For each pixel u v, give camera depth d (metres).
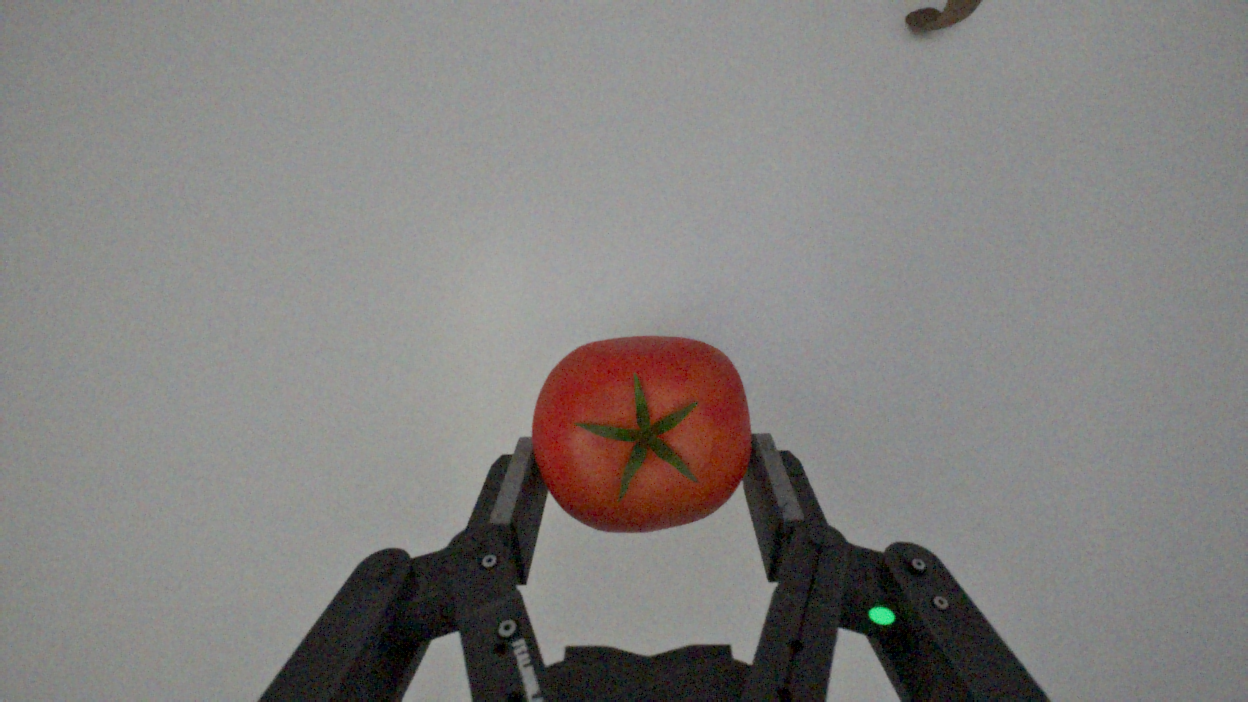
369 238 0.268
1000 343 0.263
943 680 0.090
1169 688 0.279
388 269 0.269
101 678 0.300
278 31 0.259
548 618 0.286
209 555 0.289
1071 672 0.279
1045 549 0.273
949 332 0.263
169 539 0.289
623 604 0.284
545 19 0.254
